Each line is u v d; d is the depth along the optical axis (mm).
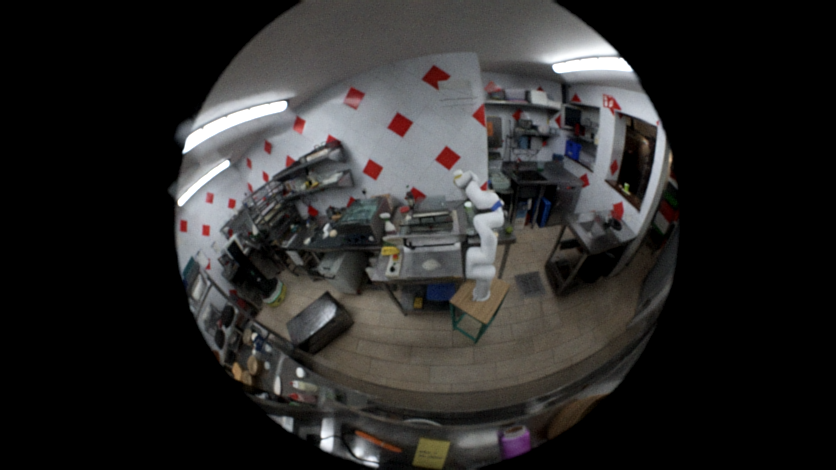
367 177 1843
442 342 1384
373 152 1655
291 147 1580
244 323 1182
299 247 1642
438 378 1067
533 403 265
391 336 1494
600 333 812
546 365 876
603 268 1073
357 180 1871
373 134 1532
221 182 1307
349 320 1576
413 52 905
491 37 611
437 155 1645
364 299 1924
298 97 1022
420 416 329
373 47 668
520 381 847
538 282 1682
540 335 1168
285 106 918
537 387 465
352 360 1243
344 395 451
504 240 1294
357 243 1492
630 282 989
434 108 1350
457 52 968
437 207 1849
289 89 738
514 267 1963
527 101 1609
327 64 675
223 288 1144
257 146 1497
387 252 1340
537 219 2605
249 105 502
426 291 1723
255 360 424
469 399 567
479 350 1240
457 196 1922
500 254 2191
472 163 1665
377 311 1769
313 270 2172
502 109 1981
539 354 1006
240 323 1075
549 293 1518
